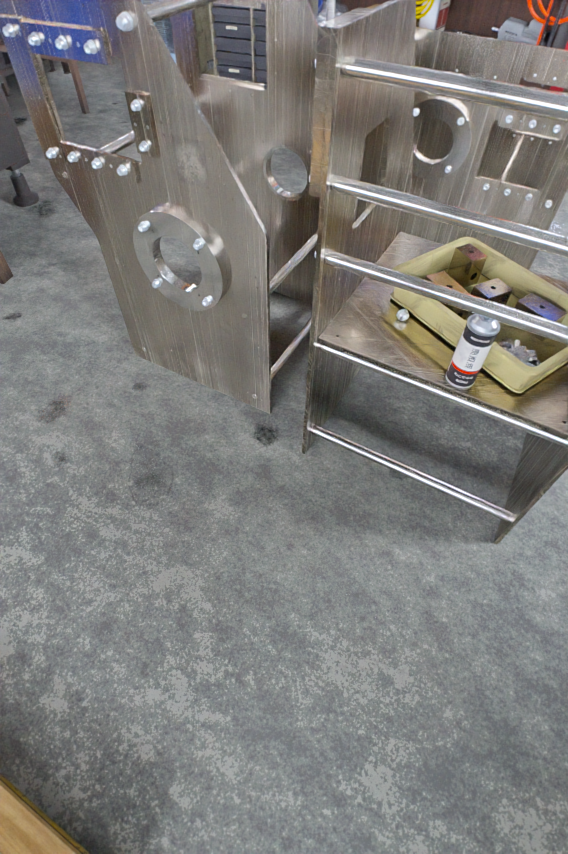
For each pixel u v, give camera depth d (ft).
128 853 3.108
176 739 3.531
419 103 5.986
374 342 3.851
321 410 5.032
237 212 3.687
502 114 5.673
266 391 5.228
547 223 6.332
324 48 2.306
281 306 6.743
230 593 4.227
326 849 3.131
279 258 6.469
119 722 3.596
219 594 4.221
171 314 5.083
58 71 13.666
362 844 3.148
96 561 4.402
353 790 3.339
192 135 3.388
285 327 6.462
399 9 2.718
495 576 4.326
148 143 3.585
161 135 3.517
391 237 4.714
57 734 3.539
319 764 3.438
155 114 3.411
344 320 4.020
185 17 4.776
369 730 3.574
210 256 4.060
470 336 3.186
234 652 3.921
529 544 4.520
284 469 5.045
